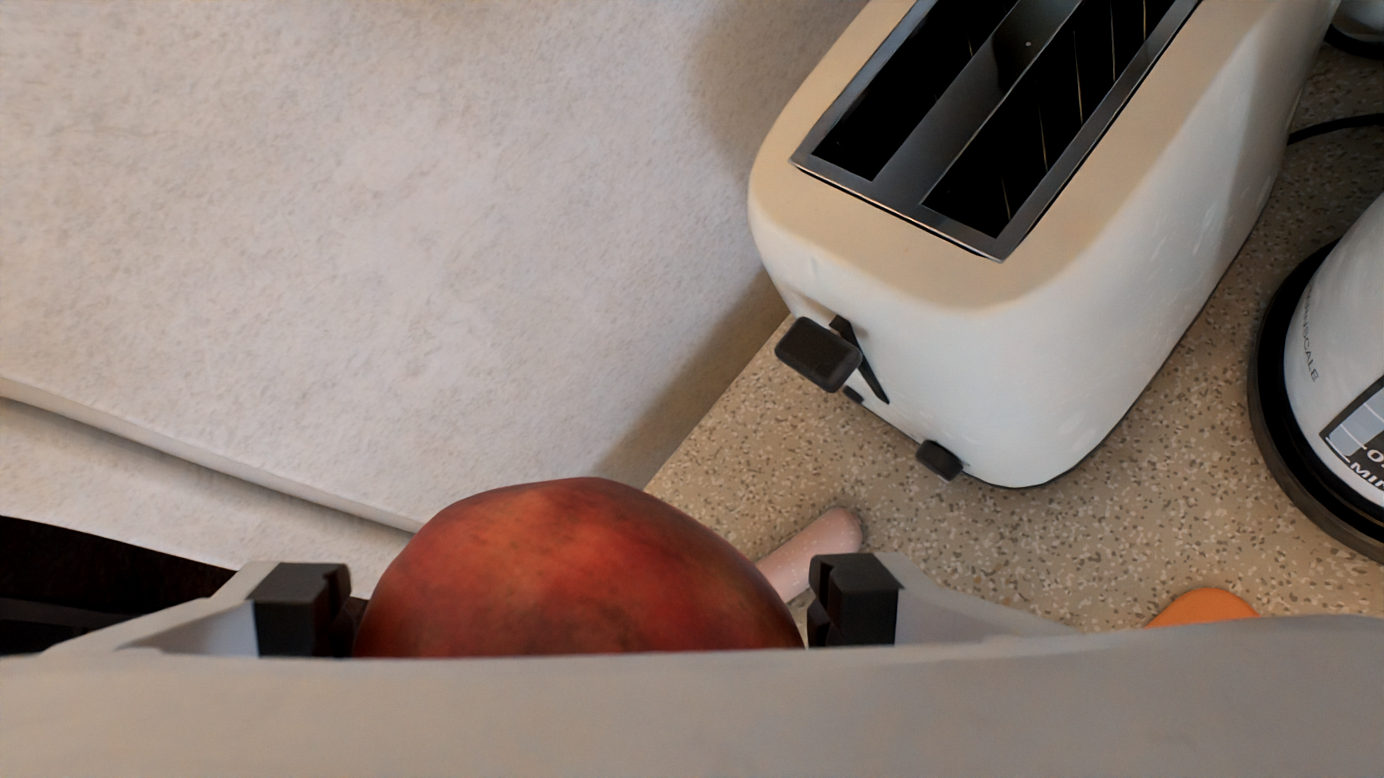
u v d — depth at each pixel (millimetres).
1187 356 410
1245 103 284
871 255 301
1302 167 418
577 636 106
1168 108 270
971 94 307
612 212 450
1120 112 279
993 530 422
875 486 459
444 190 375
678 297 528
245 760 57
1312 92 431
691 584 114
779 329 529
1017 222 278
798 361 328
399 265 380
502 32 351
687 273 521
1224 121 279
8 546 2664
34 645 1571
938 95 372
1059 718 66
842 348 321
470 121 364
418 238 379
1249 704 66
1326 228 400
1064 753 61
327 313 369
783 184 332
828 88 342
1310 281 341
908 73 347
